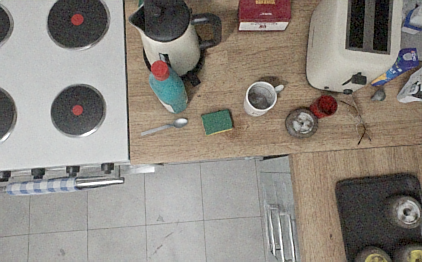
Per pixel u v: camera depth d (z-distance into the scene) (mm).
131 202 1683
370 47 667
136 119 834
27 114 834
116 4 888
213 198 1686
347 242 781
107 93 844
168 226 1662
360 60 663
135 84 851
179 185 1698
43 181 935
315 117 808
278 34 875
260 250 1643
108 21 874
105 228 1662
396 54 666
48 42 868
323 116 791
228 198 1686
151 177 1705
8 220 1667
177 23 642
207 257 1637
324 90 840
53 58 860
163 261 1633
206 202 1683
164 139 825
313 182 807
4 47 866
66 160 814
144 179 1704
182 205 1680
